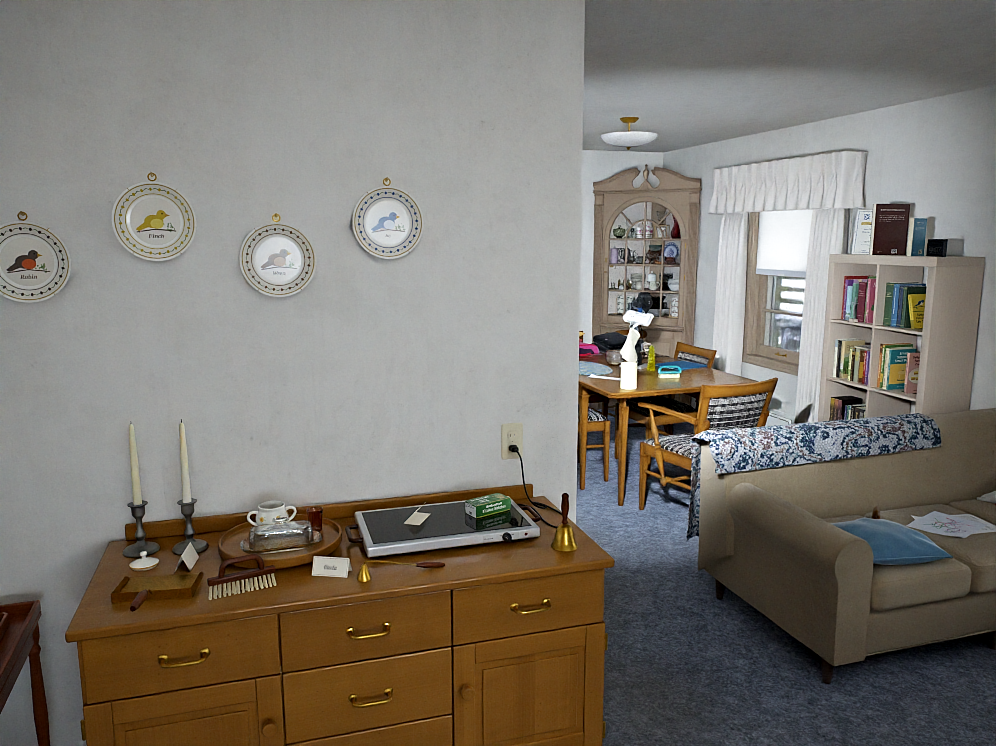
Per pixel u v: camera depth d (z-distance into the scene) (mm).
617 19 2799
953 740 2555
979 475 3724
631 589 3646
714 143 6469
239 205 2048
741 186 5783
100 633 1612
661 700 2775
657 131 5805
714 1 2584
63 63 1877
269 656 1741
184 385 2080
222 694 1723
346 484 2259
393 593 1792
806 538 2844
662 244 6900
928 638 2917
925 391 4126
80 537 2065
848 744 2535
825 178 4981
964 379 4195
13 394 1961
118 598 1719
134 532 2068
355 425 2238
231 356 2104
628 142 5066
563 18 2225
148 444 2078
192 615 1666
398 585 1807
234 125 2013
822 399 4880
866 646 2806
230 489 2162
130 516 2094
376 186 2146
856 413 4667
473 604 1872
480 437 2360
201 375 2089
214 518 2125
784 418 5749
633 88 4110
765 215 5906
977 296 4127
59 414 2001
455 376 2304
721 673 2946
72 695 2125
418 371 2268
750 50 3267
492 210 2255
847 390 4905
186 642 1680
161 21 1924
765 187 5553
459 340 2290
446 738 1910
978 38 3068
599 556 1971
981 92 4087
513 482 2418
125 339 2018
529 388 2382
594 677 2011
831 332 4795
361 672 1814
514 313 2327
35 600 2057
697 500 3569
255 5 1981
